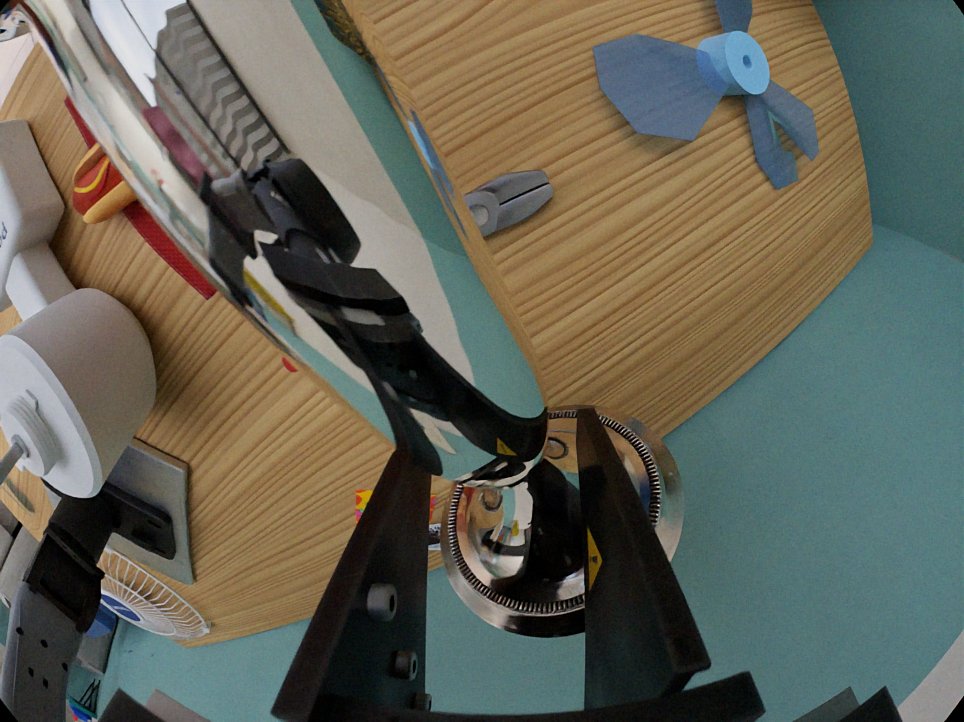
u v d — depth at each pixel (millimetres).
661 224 208
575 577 88
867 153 218
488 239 197
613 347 242
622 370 252
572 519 92
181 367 194
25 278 100
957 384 118
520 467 72
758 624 147
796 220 221
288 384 214
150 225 152
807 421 217
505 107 166
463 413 55
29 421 83
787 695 98
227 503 250
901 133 153
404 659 53
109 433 125
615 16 145
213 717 262
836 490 168
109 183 113
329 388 51
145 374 162
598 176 189
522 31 146
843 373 215
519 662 218
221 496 246
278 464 240
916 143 140
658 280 225
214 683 318
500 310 55
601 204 197
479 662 232
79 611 112
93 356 120
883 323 205
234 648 366
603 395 259
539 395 68
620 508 57
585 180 190
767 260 233
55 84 78
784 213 217
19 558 404
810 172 203
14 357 77
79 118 102
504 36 147
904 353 175
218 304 183
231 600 320
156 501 227
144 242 156
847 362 217
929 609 59
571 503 93
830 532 153
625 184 194
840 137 190
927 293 174
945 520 84
